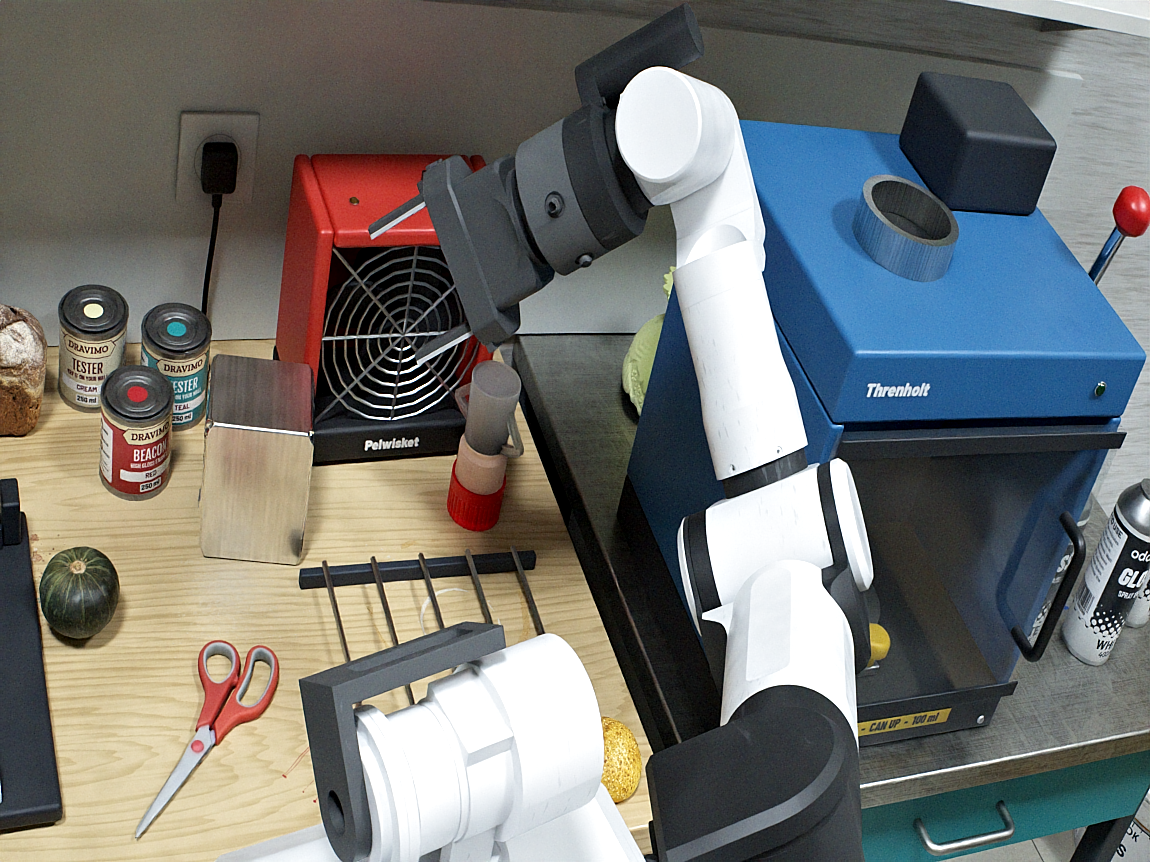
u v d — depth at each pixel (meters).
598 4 1.571
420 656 0.616
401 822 0.597
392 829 0.602
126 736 1.227
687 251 1.111
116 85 1.372
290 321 1.477
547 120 1.613
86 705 1.232
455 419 1.564
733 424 1.063
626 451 1.688
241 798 1.228
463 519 1.519
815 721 0.824
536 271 1.110
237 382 1.349
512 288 1.112
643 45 1.062
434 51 1.507
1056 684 1.665
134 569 1.346
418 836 0.604
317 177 1.421
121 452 1.370
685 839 0.775
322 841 0.703
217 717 1.272
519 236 1.093
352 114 1.507
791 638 0.942
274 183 1.512
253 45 1.415
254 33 1.408
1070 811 1.756
